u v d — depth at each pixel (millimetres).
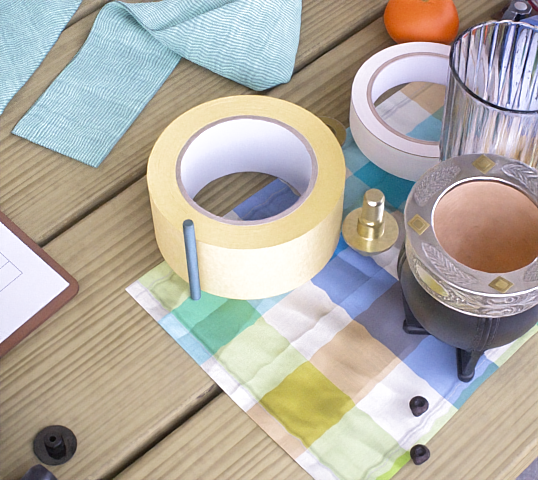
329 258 639
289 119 639
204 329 614
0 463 566
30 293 626
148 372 600
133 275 638
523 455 568
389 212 662
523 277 508
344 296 626
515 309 519
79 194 674
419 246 519
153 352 607
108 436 576
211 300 625
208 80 730
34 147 697
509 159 549
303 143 628
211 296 627
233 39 722
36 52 745
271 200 668
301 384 593
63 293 627
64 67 740
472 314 522
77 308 624
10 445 573
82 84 724
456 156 550
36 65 738
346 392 589
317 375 596
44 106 714
